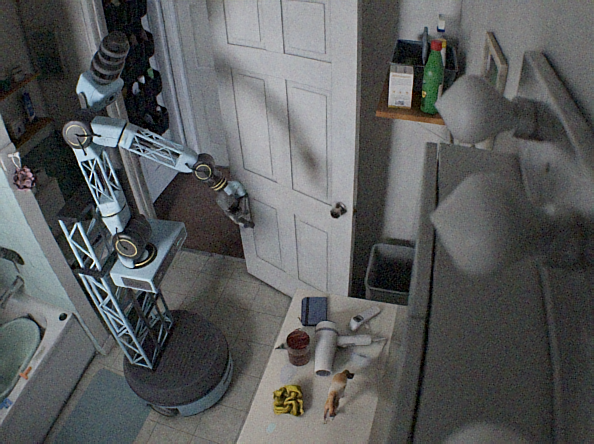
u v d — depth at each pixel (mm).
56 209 2710
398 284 2556
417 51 1643
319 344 1505
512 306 386
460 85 421
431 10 1655
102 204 1506
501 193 268
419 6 1660
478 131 421
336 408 1286
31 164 2603
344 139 1802
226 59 1972
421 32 1735
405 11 1694
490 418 301
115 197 1498
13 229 1865
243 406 2249
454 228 286
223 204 1549
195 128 3847
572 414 213
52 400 2074
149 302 2080
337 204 2040
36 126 2422
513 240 265
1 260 2162
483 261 273
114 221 1547
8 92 2087
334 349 1503
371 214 2480
